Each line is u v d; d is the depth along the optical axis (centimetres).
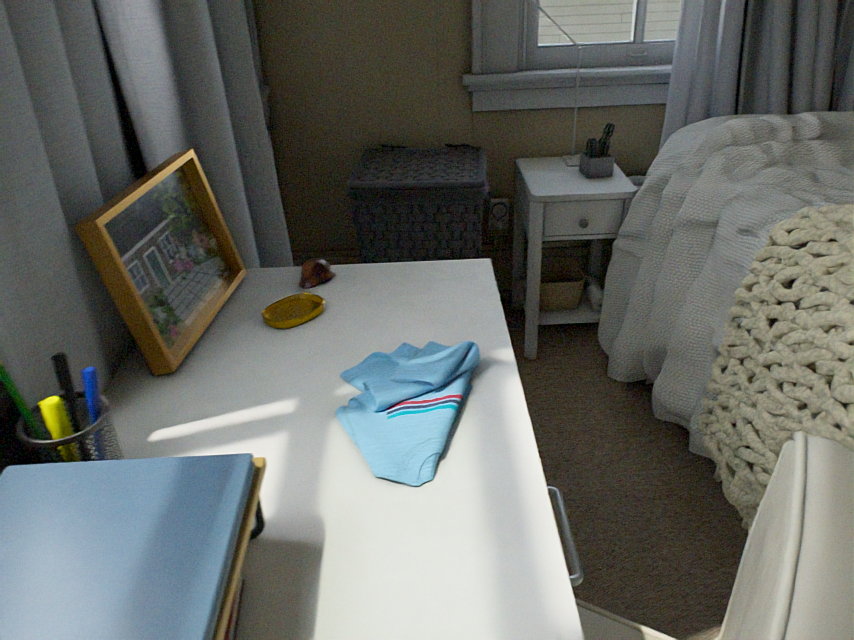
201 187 110.3
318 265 113.5
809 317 122.4
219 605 49.9
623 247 210.6
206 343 99.7
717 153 178.8
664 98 239.3
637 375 204.7
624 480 185.8
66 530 55.0
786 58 212.1
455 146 240.6
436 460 75.6
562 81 234.2
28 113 75.0
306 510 70.6
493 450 77.6
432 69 234.8
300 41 229.7
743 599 67.9
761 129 181.7
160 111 112.8
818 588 50.3
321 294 111.6
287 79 235.3
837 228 129.3
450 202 213.1
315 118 241.5
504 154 249.0
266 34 228.5
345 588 62.2
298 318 102.3
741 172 175.5
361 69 234.3
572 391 221.1
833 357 116.7
